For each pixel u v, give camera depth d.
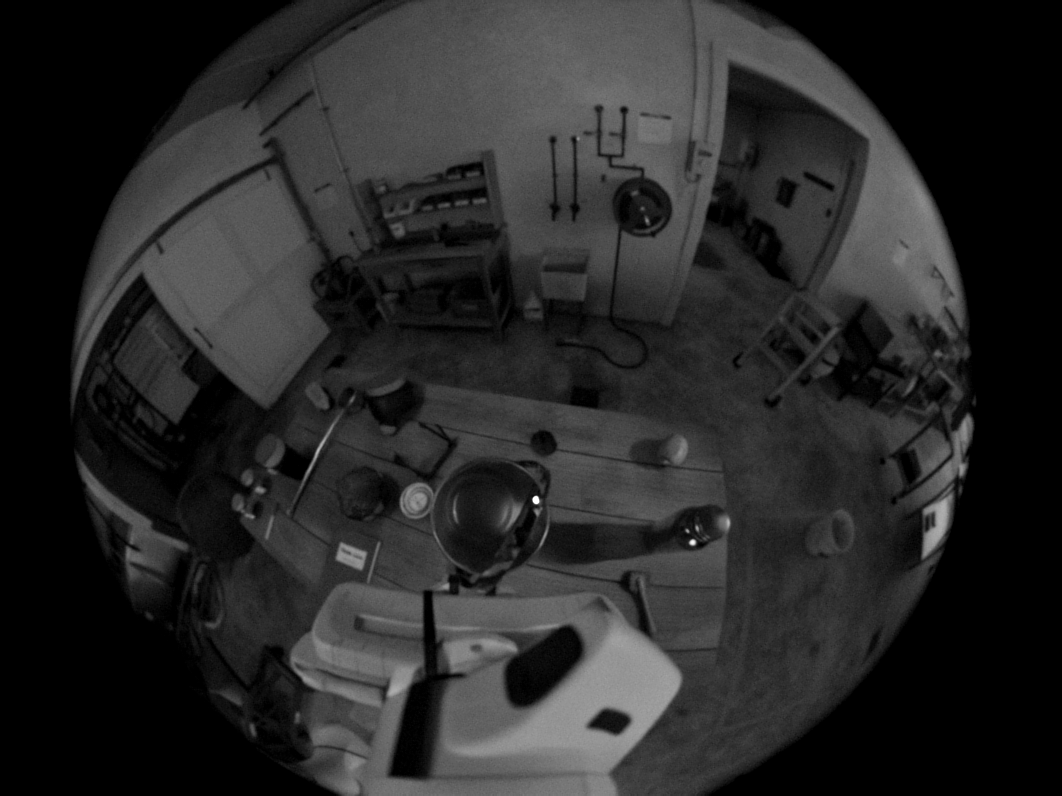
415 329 2.488
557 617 0.135
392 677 0.076
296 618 0.942
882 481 0.888
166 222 0.616
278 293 1.950
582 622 0.067
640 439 0.673
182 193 0.661
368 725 0.310
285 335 2.129
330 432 0.744
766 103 1.597
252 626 0.816
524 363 2.046
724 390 1.689
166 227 0.636
